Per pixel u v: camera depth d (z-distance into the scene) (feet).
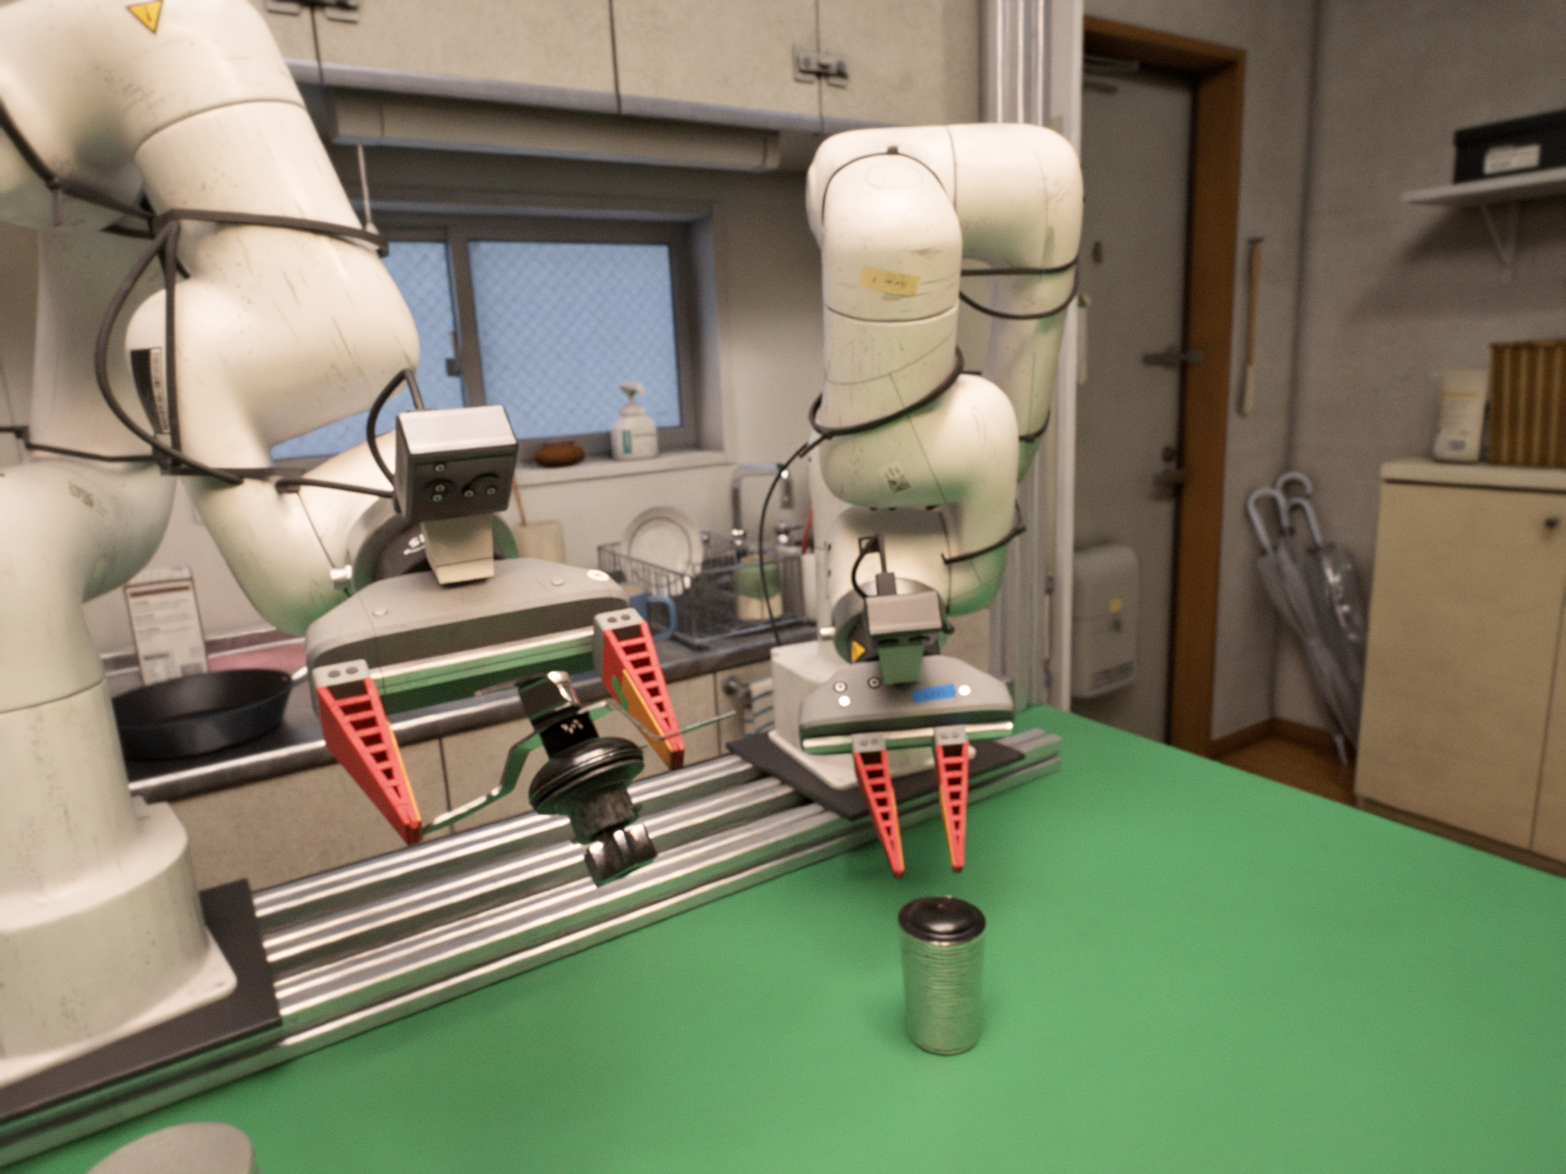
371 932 1.957
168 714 3.746
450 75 3.772
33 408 1.830
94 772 1.620
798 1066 1.644
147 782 3.126
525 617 1.332
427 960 1.828
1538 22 7.341
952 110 5.130
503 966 1.910
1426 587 7.608
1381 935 1.918
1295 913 2.007
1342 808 2.443
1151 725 9.599
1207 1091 1.542
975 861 2.280
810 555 4.694
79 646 1.594
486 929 1.942
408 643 1.262
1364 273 8.645
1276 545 9.116
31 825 1.551
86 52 1.344
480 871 2.147
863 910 2.101
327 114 3.844
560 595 1.352
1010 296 2.139
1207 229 8.535
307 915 2.093
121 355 1.807
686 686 4.180
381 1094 1.627
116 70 1.352
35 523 1.537
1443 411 7.539
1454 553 7.405
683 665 4.142
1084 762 2.794
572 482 5.508
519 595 1.338
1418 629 7.706
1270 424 9.212
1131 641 8.644
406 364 1.564
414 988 1.837
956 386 1.970
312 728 3.586
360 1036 1.775
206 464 1.422
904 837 2.411
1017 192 1.934
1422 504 7.537
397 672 1.253
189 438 1.413
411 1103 1.603
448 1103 1.599
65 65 1.349
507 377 5.542
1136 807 2.505
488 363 5.471
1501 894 2.035
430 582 1.341
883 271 1.728
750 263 5.906
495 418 1.261
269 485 1.466
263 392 1.443
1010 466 1.998
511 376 5.553
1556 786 7.087
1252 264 8.559
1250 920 1.991
